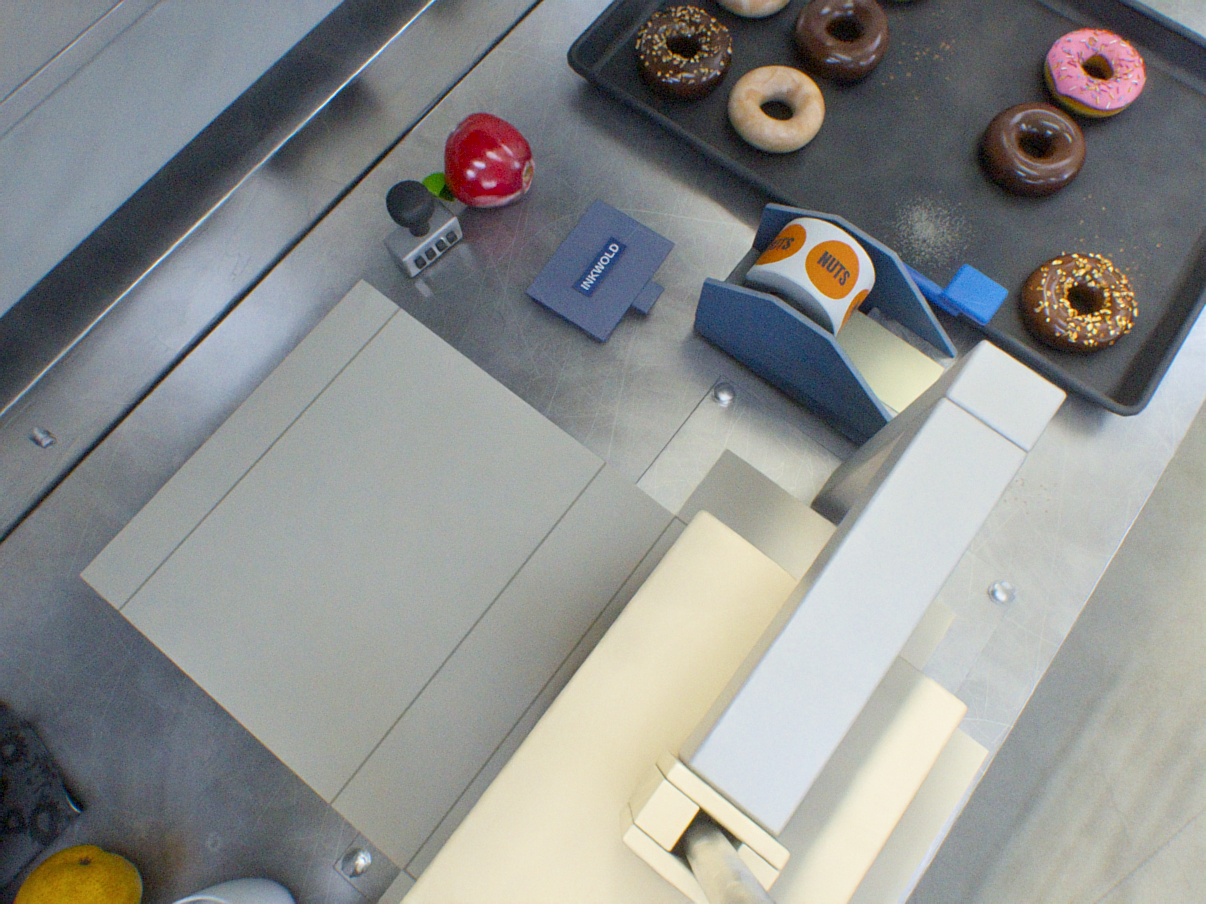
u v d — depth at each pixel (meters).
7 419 0.573
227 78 0.584
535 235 0.721
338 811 0.544
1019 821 1.416
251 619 0.579
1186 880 1.390
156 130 0.562
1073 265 0.677
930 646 0.577
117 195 0.568
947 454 0.385
